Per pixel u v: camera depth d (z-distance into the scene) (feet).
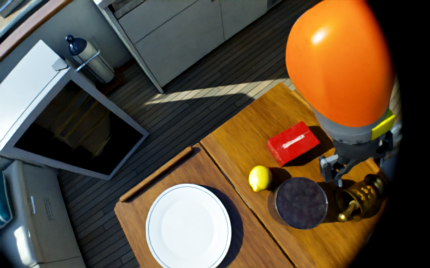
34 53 3.187
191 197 1.876
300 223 1.264
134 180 4.720
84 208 4.785
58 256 3.592
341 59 0.521
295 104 2.035
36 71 2.911
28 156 2.839
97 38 5.370
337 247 1.414
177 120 5.055
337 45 0.509
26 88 2.809
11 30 8.096
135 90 5.878
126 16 3.394
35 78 2.837
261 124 2.048
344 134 0.785
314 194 1.313
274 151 1.784
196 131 4.781
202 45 4.994
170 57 4.700
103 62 5.169
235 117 2.157
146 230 1.842
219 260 1.574
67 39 4.449
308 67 0.610
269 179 1.652
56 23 4.469
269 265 1.518
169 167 2.073
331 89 0.602
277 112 2.054
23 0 8.734
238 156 1.975
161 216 1.883
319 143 1.810
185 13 4.016
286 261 1.493
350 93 0.583
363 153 0.868
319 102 0.703
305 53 0.593
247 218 1.724
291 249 1.521
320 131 1.852
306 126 1.756
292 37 0.665
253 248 1.610
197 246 1.693
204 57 5.644
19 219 3.397
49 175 4.994
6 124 2.616
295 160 1.812
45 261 3.241
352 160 1.000
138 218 1.998
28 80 2.884
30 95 2.696
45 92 2.603
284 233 1.589
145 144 5.035
